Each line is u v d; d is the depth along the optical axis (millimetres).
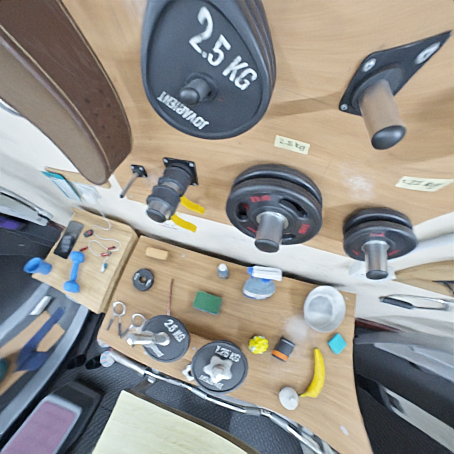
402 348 1120
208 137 267
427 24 173
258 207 385
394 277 528
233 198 380
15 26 191
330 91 216
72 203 1018
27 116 288
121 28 230
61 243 849
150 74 198
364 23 173
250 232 475
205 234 782
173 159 442
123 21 224
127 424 642
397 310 883
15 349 1248
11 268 1709
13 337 1288
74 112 229
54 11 212
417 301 711
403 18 171
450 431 958
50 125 312
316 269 747
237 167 414
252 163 391
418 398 1188
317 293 724
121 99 323
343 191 363
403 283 583
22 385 1157
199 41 158
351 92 206
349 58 188
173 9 148
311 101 239
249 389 579
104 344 1339
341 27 176
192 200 574
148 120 361
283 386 578
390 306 864
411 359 1080
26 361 1196
